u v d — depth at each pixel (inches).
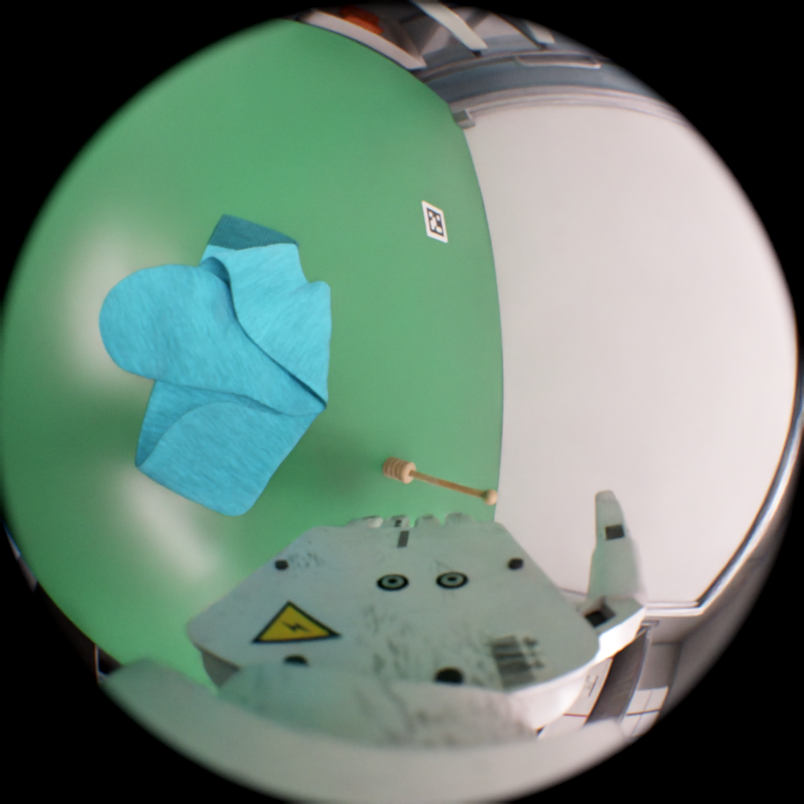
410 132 8.13
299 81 2.93
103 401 2.65
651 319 10.98
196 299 3.72
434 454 12.70
